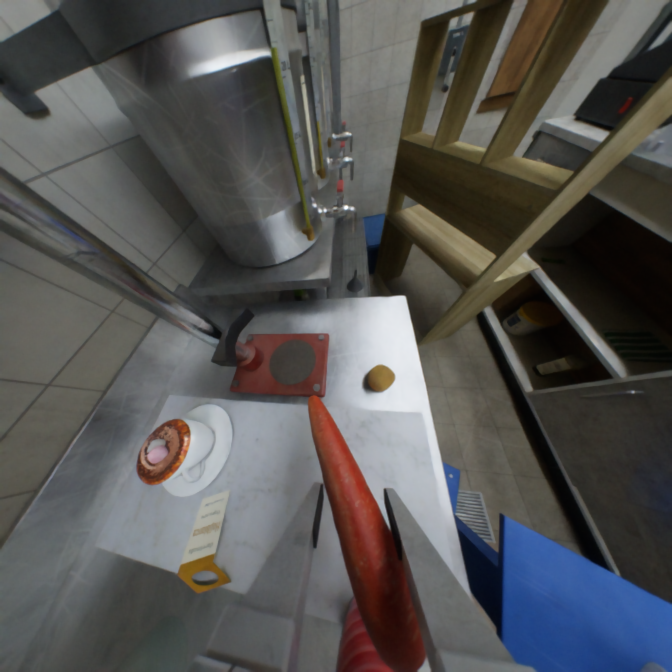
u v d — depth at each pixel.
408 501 0.216
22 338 0.207
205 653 0.050
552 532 0.718
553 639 0.207
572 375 0.893
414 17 0.925
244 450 0.277
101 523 0.259
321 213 0.408
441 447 0.929
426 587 0.063
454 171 0.588
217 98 0.195
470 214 0.583
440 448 0.928
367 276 0.916
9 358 0.199
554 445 0.760
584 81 1.057
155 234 0.356
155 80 0.179
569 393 0.710
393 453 0.244
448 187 0.626
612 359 0.608
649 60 0.546
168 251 0.383
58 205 0.233
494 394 1.014
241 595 0.200
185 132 0.213
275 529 0.223
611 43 0.945
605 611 0.210
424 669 0.157
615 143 0.315
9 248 0.198
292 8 0.201
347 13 0.928
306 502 0.105
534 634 0.211
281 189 0.293
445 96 1.148
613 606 0.211
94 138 0.265
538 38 0.930
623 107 0.594
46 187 0.223
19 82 0.193
